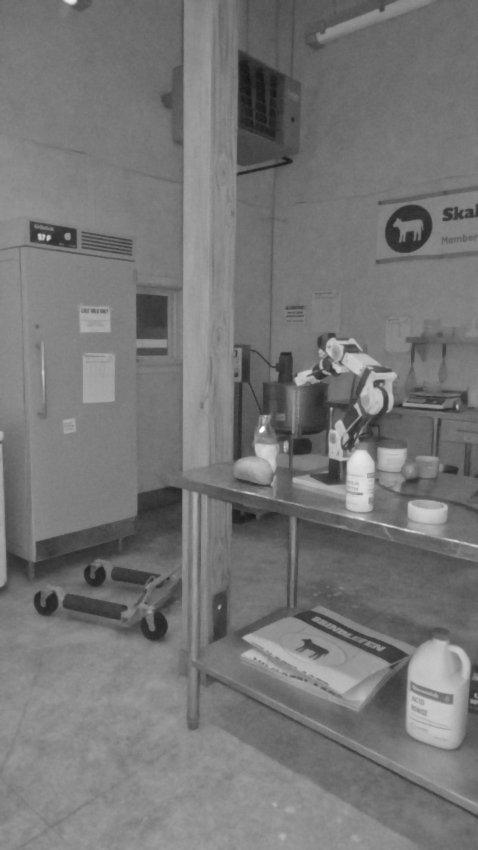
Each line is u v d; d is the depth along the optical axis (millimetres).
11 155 3770
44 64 3811
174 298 5000
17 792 1820
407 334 4888
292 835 1678
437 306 4711
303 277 5509
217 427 2302
